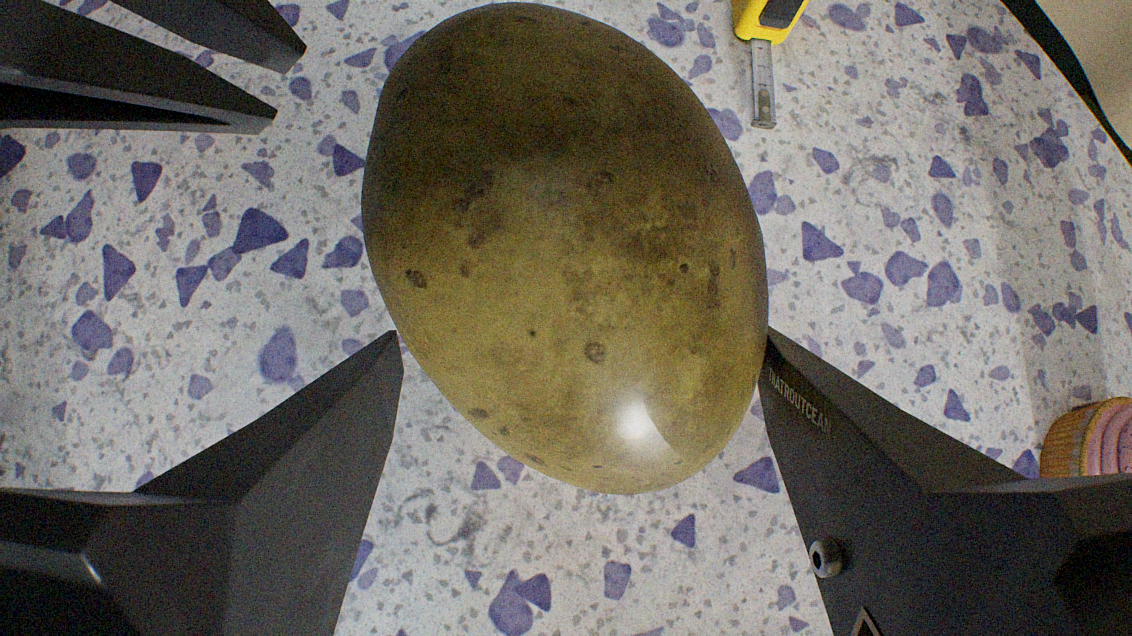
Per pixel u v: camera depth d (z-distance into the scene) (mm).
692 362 94
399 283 99
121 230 249
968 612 62
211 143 260
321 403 96
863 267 270
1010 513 56
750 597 236
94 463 226
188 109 76
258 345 243
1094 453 224
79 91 65
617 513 240
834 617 94
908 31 303
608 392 92
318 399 97
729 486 245
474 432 243
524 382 95
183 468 78
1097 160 298
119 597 51
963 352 265
